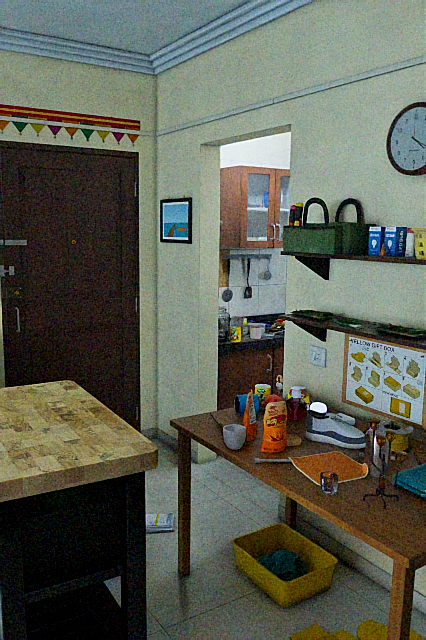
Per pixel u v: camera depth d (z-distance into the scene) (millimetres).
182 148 3761
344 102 2546
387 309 2433
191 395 3903
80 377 3992
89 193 3845
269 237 4309
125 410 4219
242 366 4033
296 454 2164
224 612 2375
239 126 3218
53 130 3649
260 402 2714
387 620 2331
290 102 2846
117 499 1876
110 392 4135
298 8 2736
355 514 1706
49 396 2357
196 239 3697
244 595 2490
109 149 3874
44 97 3592
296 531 3033
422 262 1988
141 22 3221
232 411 2670
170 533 2999
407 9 2229
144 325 4207
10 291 3620
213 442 2277
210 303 3780
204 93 3492
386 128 2363
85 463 1689
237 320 4099
